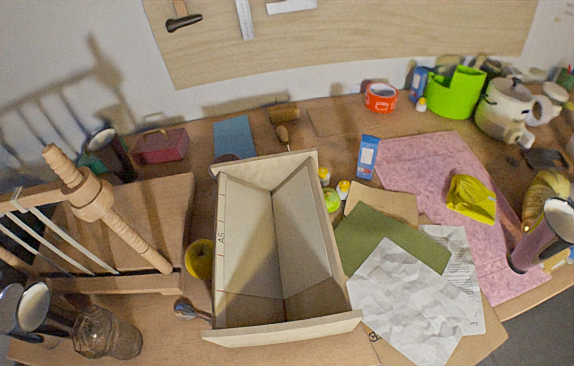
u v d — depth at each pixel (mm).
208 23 575
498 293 357
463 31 635
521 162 541
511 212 453
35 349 354
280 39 632
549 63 740
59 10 477
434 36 648
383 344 344
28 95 620
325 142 660
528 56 721
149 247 373
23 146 754
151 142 668
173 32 546
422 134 644
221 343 325
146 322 403
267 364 349
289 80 756
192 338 382
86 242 488
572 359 738
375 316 374
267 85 760
